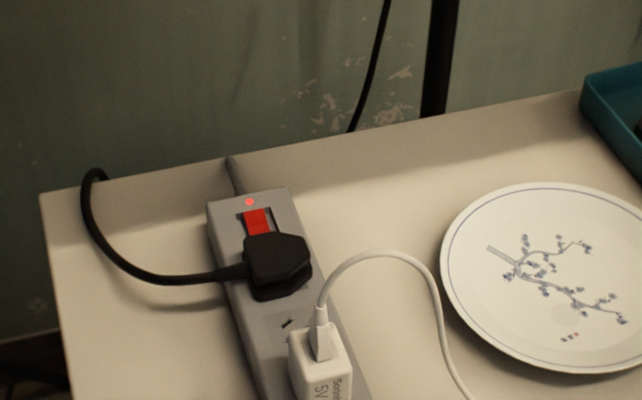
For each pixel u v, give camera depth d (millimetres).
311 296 615
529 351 610
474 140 760
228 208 663
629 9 1335
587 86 760
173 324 638
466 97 1357
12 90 1133
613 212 690
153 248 680
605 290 654
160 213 702
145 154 1257
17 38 1089
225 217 657
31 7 1069
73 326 635
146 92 1191
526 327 630
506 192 697
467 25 1270
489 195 694
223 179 726
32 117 1167
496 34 1295
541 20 1301
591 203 696
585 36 1345
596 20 1331
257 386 597
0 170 1205
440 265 650
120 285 658
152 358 620
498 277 658
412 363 622
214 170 732
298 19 1185
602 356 610
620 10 1331
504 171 738
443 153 749
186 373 613
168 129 1240
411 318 645
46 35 1098
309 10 1181
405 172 735
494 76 1345
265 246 614
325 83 1265
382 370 618
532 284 656
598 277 661
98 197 711
